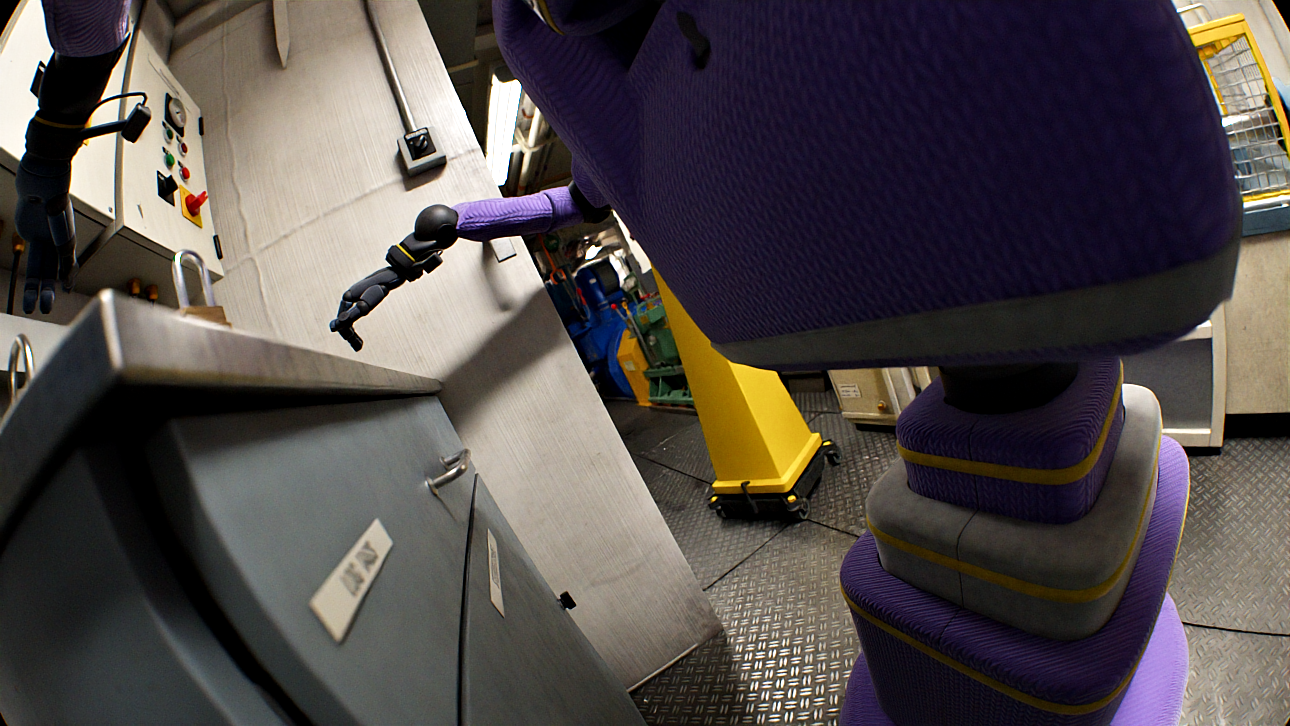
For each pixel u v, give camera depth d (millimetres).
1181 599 264
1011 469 230
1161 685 147
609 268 4768
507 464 796
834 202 168
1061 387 226
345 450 191
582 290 4724
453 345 768
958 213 123
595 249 6708
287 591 87
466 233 584
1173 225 56
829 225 180
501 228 626
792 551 1130
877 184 144
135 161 259
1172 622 195
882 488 373
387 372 333
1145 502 168
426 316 750
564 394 843
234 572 71
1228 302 301
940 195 125
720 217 241
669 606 907
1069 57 57
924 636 277
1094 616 159
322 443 166
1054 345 119
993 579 231
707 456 2137
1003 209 106
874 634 356
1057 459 196
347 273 692
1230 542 221
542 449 823
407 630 147
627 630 868
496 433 792
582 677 448
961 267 136
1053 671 162
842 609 832
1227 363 330
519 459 805
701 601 937
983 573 239
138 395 54
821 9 114
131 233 265
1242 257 237
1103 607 156
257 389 113
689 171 241
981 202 112
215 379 83
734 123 187
